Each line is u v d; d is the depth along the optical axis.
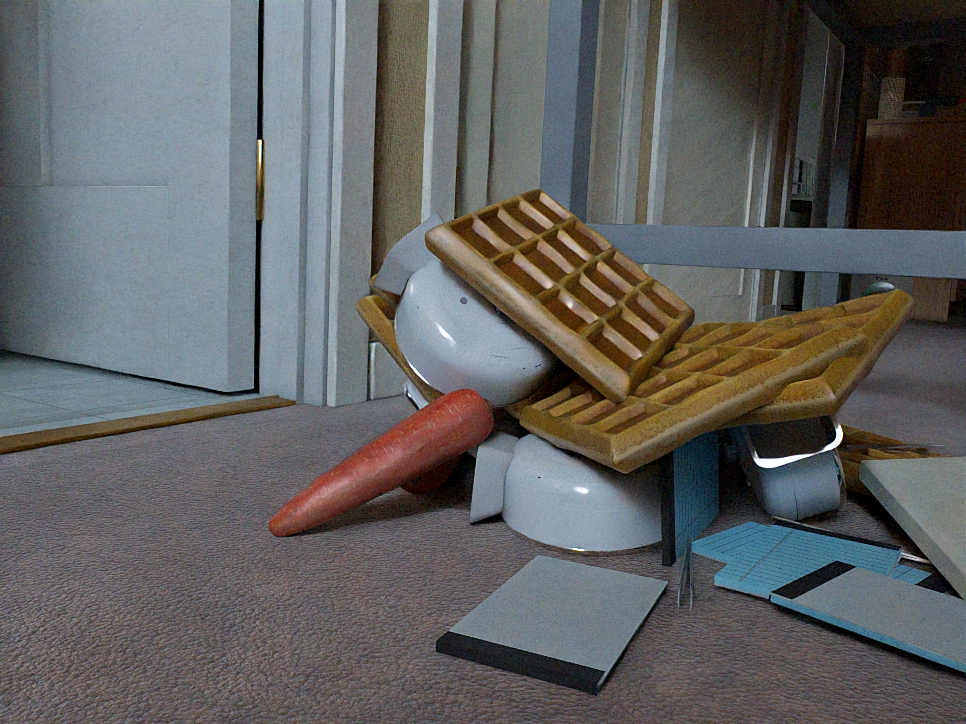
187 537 0.513
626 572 0.490
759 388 0.454
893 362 1.712
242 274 0.964
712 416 0.448
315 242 0.931
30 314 1.175
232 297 0.955
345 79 0.902
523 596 0.433
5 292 1.205
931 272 0.889
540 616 0.410
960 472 0.572
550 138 1.129
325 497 0.514
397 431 0.532
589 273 0.603
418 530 0.545
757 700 0.353
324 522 0.552
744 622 0.429
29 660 0.358
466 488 0.648
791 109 2.462
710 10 1.860
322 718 0.324
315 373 0.947
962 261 0.873
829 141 3.248
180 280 0.993
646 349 0.560
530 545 0.527
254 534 0.524
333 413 0.914
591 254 0.617
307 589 0.444
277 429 0.822
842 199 2.522
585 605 0.426
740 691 0.360
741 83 2.096
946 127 3.233
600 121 1.453
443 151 1.061
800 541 0.529
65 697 0.330
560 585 0.450
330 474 0.522
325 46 0.901
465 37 1.100
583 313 0.548
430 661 0.373
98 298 1.085
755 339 0.540
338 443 0.776
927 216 3.291
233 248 0.949
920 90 4.468
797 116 2.489
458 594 0.447
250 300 0.978
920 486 0.557
